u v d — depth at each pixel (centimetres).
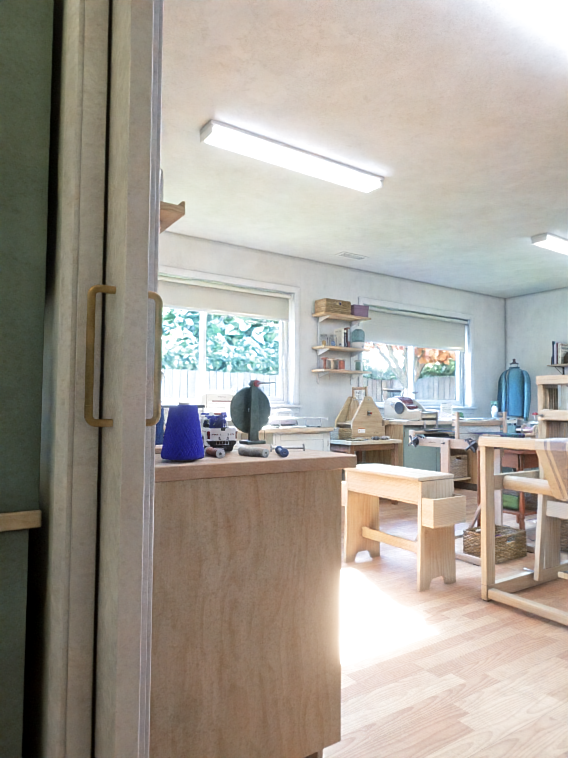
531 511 381.5
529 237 458.7
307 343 528.0
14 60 94.1
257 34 211.3
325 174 323.5
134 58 77.6
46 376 102.9
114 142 82.7
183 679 112.7
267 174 338.3
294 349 518.0
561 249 471.8
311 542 132.5
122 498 74.4
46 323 104.8
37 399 94.3
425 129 282.3
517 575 268.9
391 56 223.9
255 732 121.9
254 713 121.9
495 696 170.0
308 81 241.5
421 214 406.1
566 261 532.4
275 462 126.3
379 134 287.8
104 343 83.9
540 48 218.3
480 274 586.4
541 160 316.6
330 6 196.3
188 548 114.4
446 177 340.8
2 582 89.8
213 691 116.5
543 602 253.0
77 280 82.1
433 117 270.6
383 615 235.6
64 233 84.4
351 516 318.0
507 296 700.2
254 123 277.6
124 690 73.6
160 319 83.0
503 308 711.1
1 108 92.7
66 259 83.4
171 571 112.1
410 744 145.5
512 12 198.6
